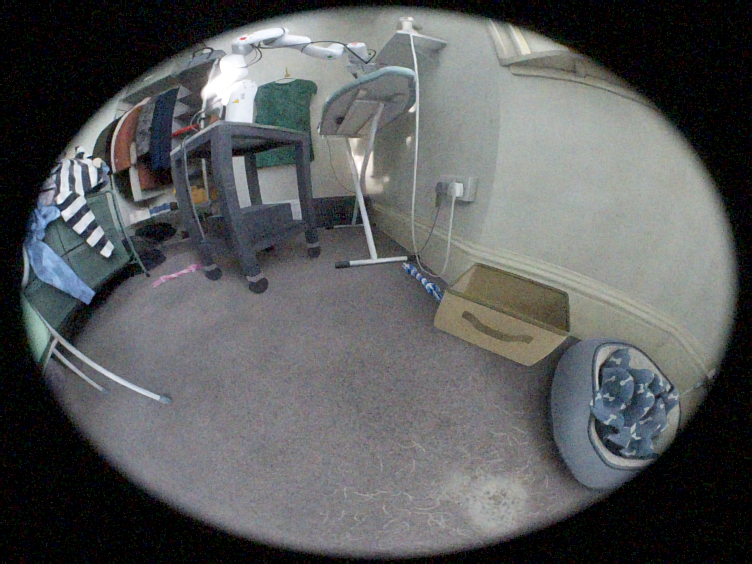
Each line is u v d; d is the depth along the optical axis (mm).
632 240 231
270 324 489
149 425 133
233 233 455
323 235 1203
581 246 339
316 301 590
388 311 555
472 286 578
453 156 496
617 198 215
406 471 174
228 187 372
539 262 434
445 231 663
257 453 178
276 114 837
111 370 201
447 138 478
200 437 170
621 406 126
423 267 809
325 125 733
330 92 838
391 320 522
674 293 160
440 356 410
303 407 288
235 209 422
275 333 461
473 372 364
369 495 126
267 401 288
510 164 346
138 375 239
